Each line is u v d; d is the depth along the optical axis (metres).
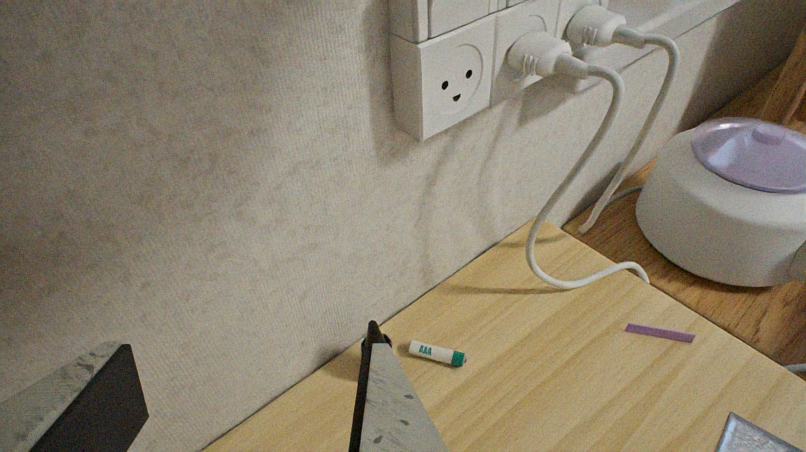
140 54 0.193
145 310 0.255
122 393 0.100
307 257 0.313
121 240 0.227
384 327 0.404
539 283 0.429
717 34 0.567
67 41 0.175
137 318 0.254
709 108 0.686
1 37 0.163
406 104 0.284
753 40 0.660
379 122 0.294
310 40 0.237
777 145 0.486
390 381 0.090
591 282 0.419
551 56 0.287
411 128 0.292
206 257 0.263
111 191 0.213
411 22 0.247
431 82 0.270
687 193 0.452
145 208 0.227
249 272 0.288
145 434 0.301
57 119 0.186
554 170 0.475
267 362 0.341
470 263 0.451
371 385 0.089
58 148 0.191
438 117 0.289
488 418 0.345
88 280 0.226
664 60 0.509
